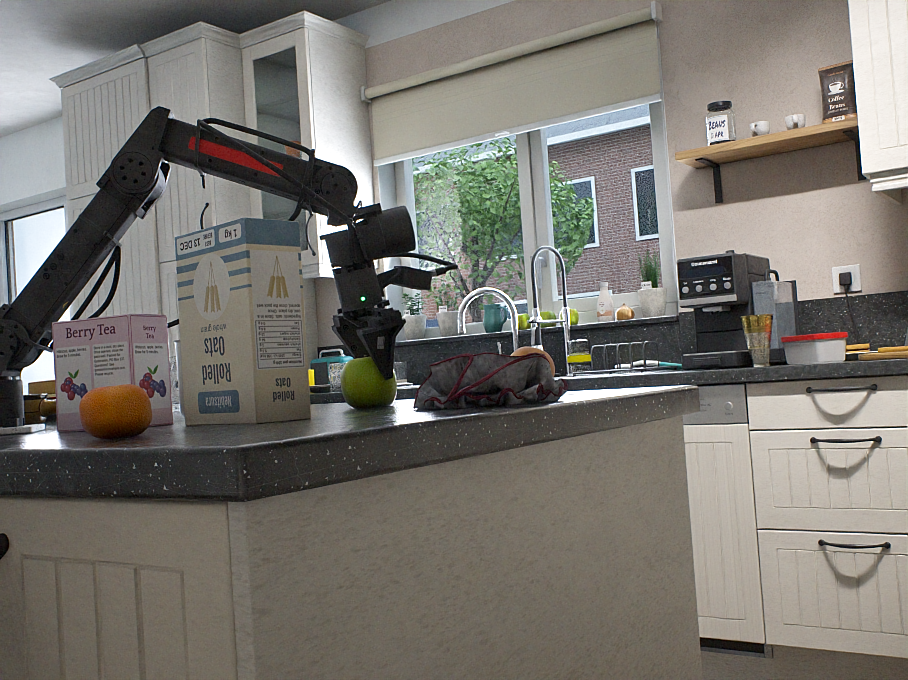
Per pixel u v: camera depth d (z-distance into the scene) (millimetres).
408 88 4030
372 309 1253
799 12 3136
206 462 648
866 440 2449
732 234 3268
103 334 1103
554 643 986
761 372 2601
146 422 874
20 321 1194
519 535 946
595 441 1098
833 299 3070
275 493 655
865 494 2473
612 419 1093
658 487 1235
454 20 3908
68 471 737
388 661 768
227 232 997
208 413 1029
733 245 3266
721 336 2910
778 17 3175
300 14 3845
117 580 736
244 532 657
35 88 4927
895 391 2431
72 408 1121
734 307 2891
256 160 1246
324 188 1245
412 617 797
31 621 802
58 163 5459
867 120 2673
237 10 4089
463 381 1037
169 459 670
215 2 3989
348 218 1234
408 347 4036
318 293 4342
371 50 4155
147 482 684
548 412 972
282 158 1251
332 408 1377
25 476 770
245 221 974
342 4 4101
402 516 797
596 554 1078
